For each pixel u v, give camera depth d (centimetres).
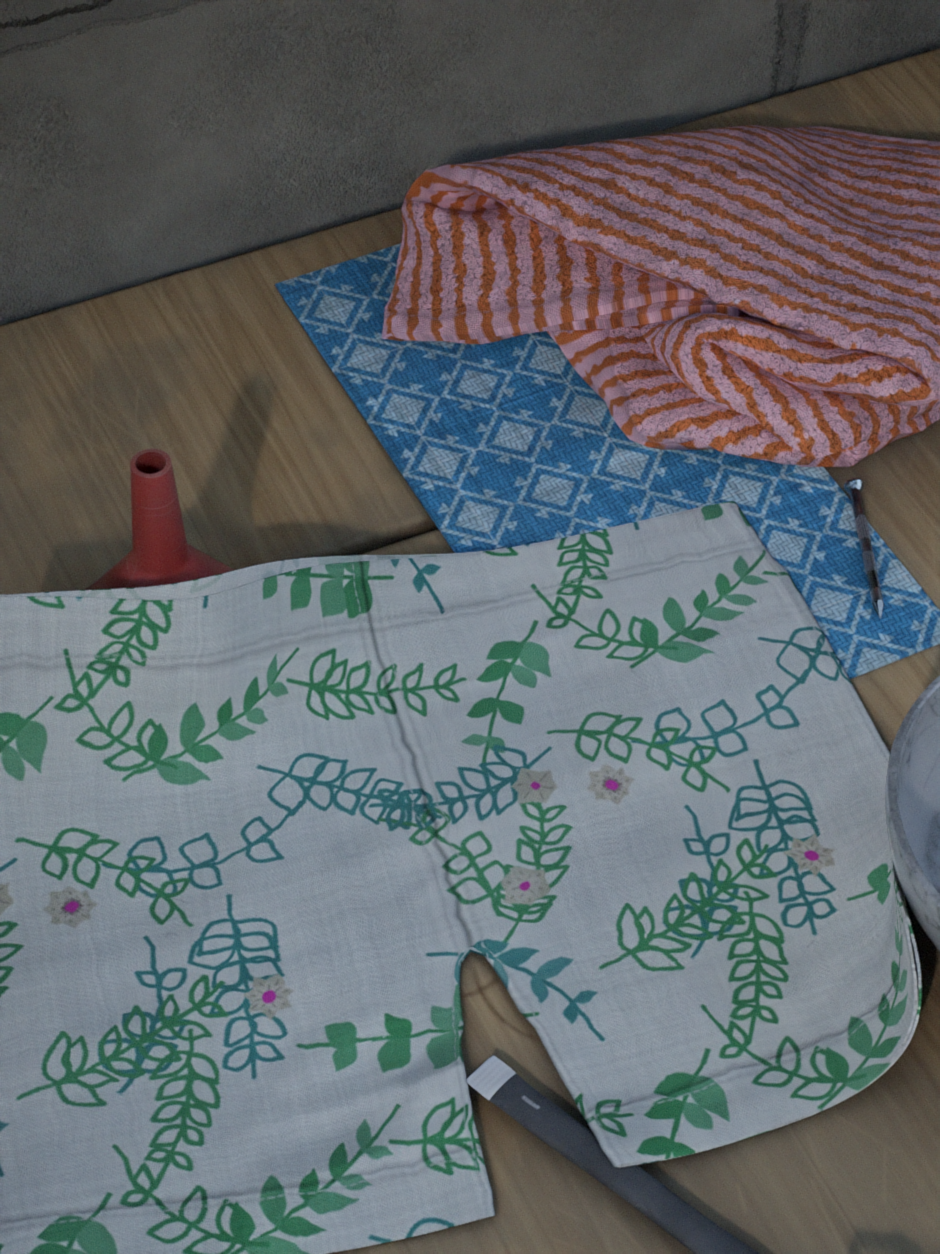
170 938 81.9
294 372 98.0
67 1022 79.9
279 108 101.4
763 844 84.4
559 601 90.6
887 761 86.1
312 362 98.4
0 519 93.3
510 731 87.1
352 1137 77.5
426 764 86.2
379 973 80.9
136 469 81.6
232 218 104.2
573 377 97.8
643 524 92.9
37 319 99.7
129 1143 77.3
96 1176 76.6
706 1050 79.4
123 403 96.9
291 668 86.5
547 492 94.1
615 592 90.9
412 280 99.3
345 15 99.7
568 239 97.4
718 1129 77.7
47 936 81.9
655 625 89.9
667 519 93.0
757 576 91.4
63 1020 79.9
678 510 93.6
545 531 92.9
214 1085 78.5
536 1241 75.8
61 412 96.6
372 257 101.9
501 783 85.7
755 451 93.4
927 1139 78.0
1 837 83.9
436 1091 78.1
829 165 101.5
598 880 83.3
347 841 84.2
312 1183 76.6
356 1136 77.5
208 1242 75.3
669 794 85.5
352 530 93.1
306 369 98.1
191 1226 75.6
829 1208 76.5
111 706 84.2
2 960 81.3
